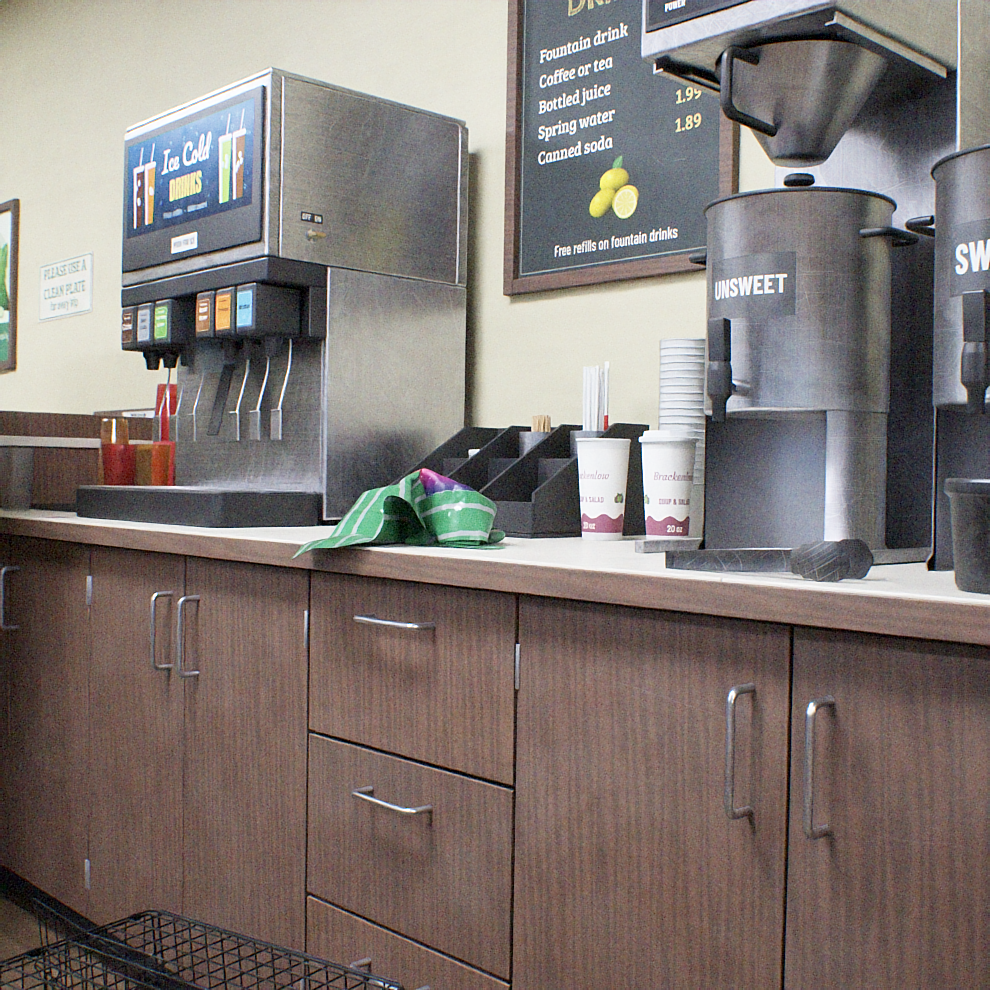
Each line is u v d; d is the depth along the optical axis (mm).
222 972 2057
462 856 1620
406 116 2486
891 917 1172
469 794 1610
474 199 2679
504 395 2607
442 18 2760
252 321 2282
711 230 1645
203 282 2428
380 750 1767
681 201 2261
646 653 1395
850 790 1206
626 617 1417
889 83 1723
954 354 1366
